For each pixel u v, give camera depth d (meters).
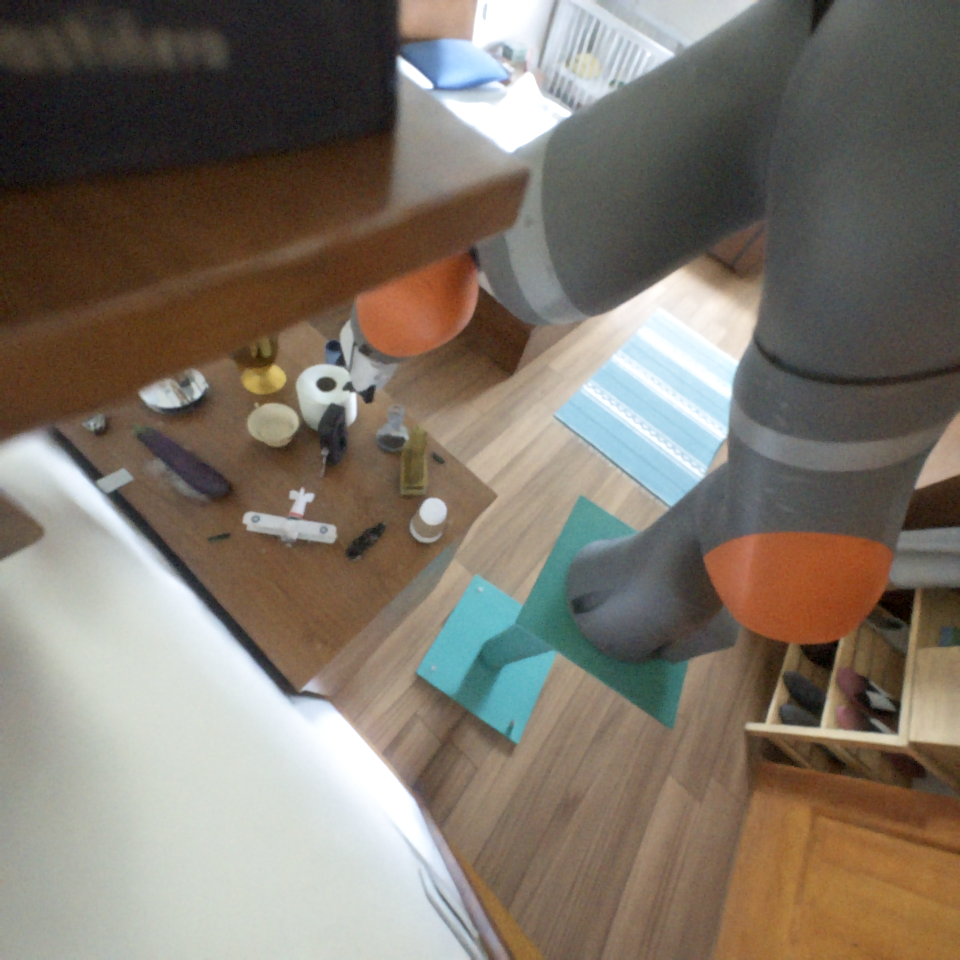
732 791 1.584
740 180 0.262
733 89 0.238
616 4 3.638
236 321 0.086
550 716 1.553
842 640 1.651
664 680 0.747
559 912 1.299
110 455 0.739
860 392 0.247
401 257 0.111
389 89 0.110
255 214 0.087
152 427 0.747
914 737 1.236
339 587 0.721
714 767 1.609
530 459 2.122
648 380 2.659
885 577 0.384
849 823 1.301
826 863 1.271
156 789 0.169
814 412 0.281
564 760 1.494
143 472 0.738
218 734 0.269
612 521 0.890
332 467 0.829
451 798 1.362
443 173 0.114
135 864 0.133
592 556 0.767
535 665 1.618
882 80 0.154
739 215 0.278
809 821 1.379
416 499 0.839
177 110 0.082
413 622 1.600
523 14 3.224
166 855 0.147
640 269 0.284
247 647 0.696
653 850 1.433
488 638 1.595
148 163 0.084
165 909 0.130
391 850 0.454
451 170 0.116
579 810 1.433
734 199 0.270
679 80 0.244
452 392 2.217
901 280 0.177
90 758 0.152
